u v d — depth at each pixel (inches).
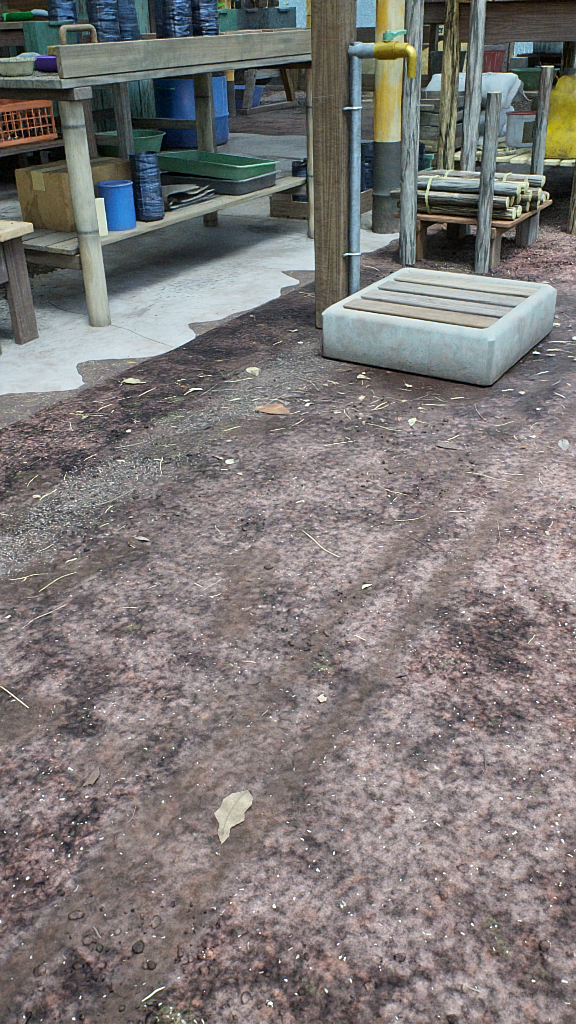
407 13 101.97
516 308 81.83
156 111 223.21
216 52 99.52
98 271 93.29
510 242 124.50
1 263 86.72
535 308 83.45
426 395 76.31
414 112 106.62
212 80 216.30
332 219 87.00
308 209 128.59
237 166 114.91
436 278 91.81
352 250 88.47
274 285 108.80
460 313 81.13
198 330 94.55
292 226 137.88
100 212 97.08
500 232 110.74
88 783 38.78
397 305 83.89
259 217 144.80
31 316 91.71
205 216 138.51
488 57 251.44
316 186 86.39
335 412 73.68
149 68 91.33
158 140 200.94
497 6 120.73
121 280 112.72
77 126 86.29
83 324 96.99
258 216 145.53
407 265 115.43
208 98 130.54
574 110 124.38
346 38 79.70
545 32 118.97
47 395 79.48
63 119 86.00
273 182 122.74
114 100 181.71
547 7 117.57
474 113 121.49
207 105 130.83
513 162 129.95
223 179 127.85
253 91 291.73
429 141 165.54
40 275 116.14
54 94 85.16
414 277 92.41
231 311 99.95
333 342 84.19
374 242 126.91
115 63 87.27
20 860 35.39
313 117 83.47
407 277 92.49
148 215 103.84
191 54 96.15
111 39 99.07
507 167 181.67
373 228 132.25
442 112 130.00
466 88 120.35
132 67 89.30
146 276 114.09
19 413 76.03
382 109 123.25
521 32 120.53
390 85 121.55
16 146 175.43
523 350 83.40
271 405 75.39
